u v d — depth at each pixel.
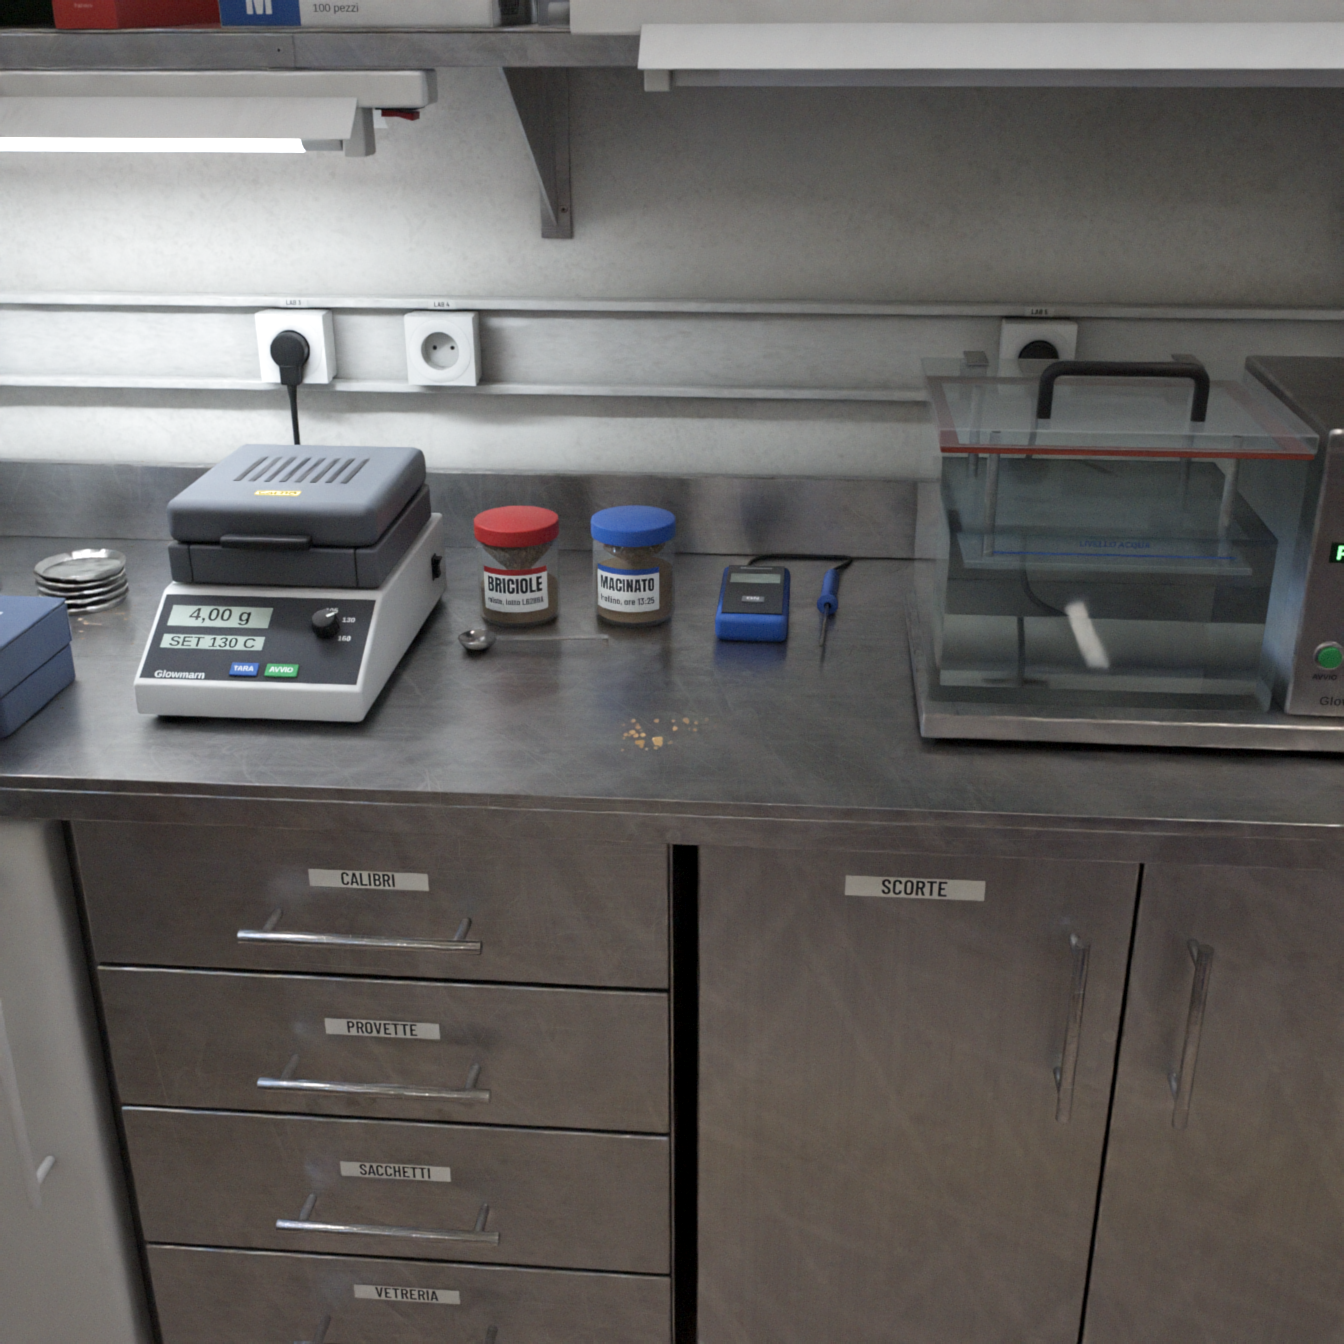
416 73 1.309
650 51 1.188
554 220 1.635
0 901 1.343
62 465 1.790
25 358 1.750
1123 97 1.558
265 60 1.327
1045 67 1.158
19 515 1.819
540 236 1.660
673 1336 1.501
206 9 1.506
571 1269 1.457
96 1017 1.438
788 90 1.582
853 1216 1.399
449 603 1.628
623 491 1.744
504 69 1.347
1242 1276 1.388
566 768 1.283
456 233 1.667
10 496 1.811
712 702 1.400
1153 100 1.556
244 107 1.324
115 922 1.344
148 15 1.381
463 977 1.335
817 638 1.537
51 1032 1.394
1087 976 1.281
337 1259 1.473
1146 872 1.239
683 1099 1.515
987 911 1.265
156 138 1.317
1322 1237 1.364
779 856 1.262
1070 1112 1.286
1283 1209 1.356
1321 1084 1.302
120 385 1.734
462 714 1.379
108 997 1.376
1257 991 1.272
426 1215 1.442
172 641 1.376
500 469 1.758
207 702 1.353
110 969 1.364
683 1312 1.617
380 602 1.393
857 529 1.738
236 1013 1.370
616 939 1.306
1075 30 1.170
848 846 1.235
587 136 1.616
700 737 1.335
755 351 1.676
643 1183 1.405
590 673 1.460
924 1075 1.333
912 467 1.724
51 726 1.360
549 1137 1.394
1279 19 1.160
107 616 1.598
